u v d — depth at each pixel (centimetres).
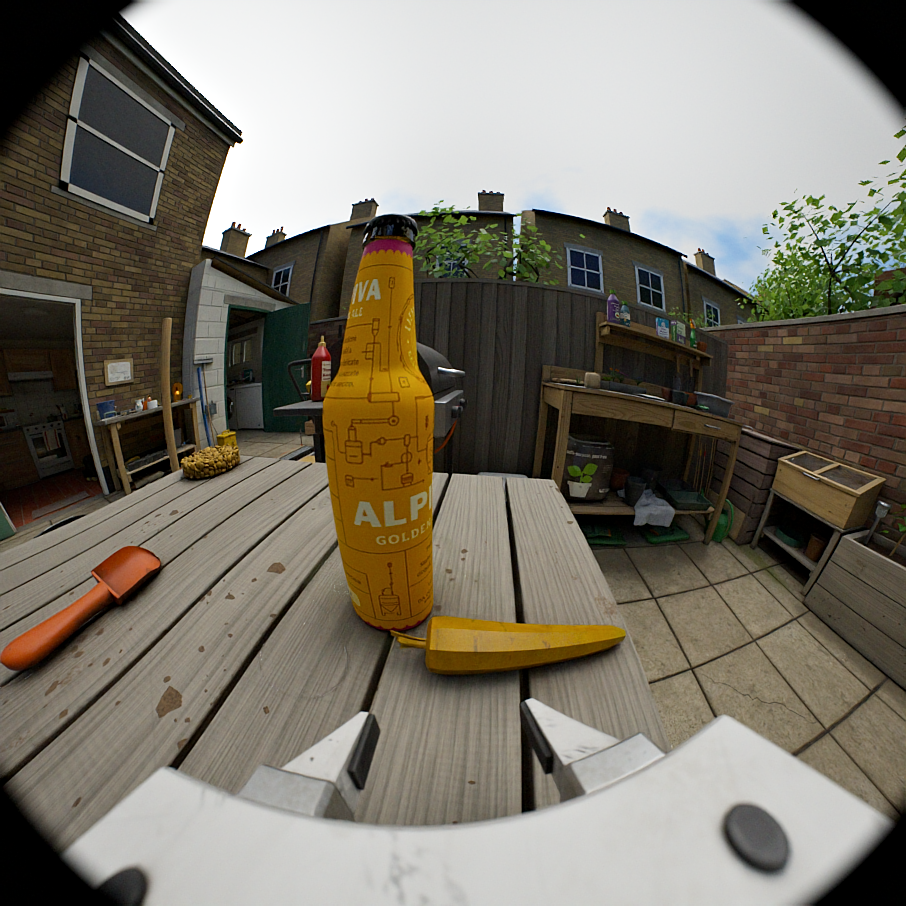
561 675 11.6
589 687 10.4
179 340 196.2
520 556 23.3
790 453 97.3
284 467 40.6
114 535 12.7
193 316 192.6
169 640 7.6
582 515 183.4
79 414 143.1
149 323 139.2
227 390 390.9
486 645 11.5
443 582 19.9
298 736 6.4
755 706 28.4
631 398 112.5
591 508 139.9
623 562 129.3
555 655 11.7
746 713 28.2
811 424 84.3
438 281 154.3
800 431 96.0
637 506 139.3
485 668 11.2
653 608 92.6
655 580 110.9
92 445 94.4
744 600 76.2
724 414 113.3
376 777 5.5
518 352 165.0
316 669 10.8
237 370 437.4
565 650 11.8
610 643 12.3
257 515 25.5
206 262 170.4
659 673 59.4
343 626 14.5
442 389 93.9
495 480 40.4
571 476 141.7
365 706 9.7
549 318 156.4
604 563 130.3
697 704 40.5
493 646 11.5
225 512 24.6
